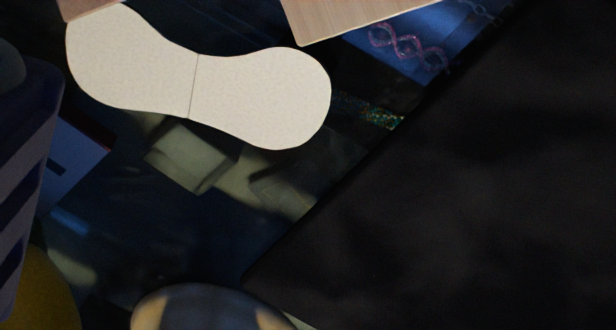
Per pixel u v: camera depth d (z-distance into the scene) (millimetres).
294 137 453
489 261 478
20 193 64
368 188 463
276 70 433
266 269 505
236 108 449
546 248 467
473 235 470
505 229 464
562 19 394
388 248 483
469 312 500
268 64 432
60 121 469
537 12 394
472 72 416
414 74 713
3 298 65
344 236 483
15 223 62
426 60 705
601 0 386
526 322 498
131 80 449
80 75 452
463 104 426
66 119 467
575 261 469
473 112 428
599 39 396
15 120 58
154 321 538
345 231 481
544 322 496
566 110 420
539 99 418
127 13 428
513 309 494
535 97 418
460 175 449
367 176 459
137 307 547
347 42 707
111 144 476
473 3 666
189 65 439
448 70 699
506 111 425
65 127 471
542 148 433
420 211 466
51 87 64
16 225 63
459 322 506
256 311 528
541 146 433
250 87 441
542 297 486
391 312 509
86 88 456
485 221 463
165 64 441
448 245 476
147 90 451
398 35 696
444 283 491
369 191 464
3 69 60
